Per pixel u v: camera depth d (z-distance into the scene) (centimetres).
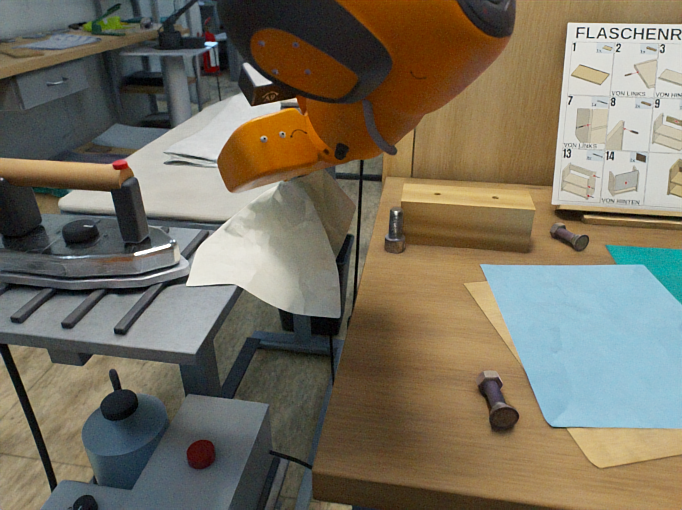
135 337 53.0
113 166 56.1
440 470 43.5
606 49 84.0
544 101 93.0
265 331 187.9
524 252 76.1
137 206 58.5
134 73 377.6
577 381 52.3
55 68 228.1
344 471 43.4
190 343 52.1
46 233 62.5
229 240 68.6
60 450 148.2
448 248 77.2
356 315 62.6
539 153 97.7
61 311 57.0
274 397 166.1
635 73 83.5
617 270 70.9
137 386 170.5
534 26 87.4
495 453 45.0
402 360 55.5
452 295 66.3
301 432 153.7
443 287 67.9
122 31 296.2
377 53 31.2
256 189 84.4
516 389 51.7
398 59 32.2
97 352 53.0
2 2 266.8
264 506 88.4
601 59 84.2
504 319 61.4
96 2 337.2
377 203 299.8
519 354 55.9
